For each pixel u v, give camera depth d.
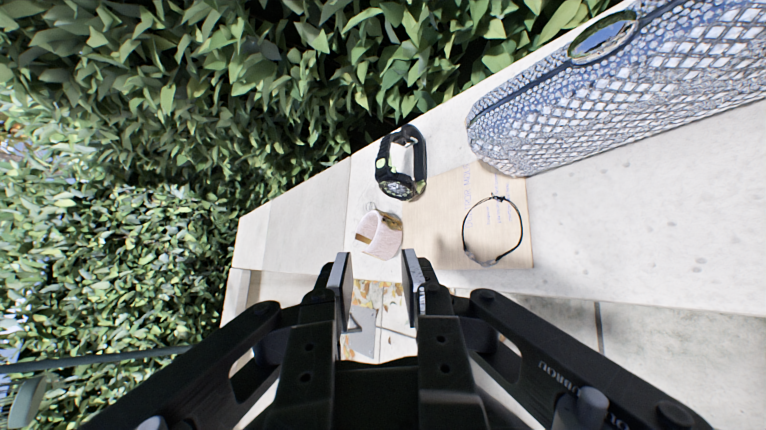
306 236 0.675
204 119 0.725
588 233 0.220
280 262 0.794
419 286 0.101
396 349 1.118
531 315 0.083
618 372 0.063
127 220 1.284
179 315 1.352
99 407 1.247
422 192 0.370
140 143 1.007
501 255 0.263
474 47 0.671
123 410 0.058
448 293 0.096
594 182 0.223
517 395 0.080
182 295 1.491
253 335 0.081
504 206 0.274
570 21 0.415
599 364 0.065
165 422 0.060
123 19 0.497
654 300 0.185
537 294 0.244
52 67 0.617
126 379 1.238
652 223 0.192
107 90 0.612
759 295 0.153
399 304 1.150
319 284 0.115
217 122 0.817
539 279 0.243
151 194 1.466
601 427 0.058
